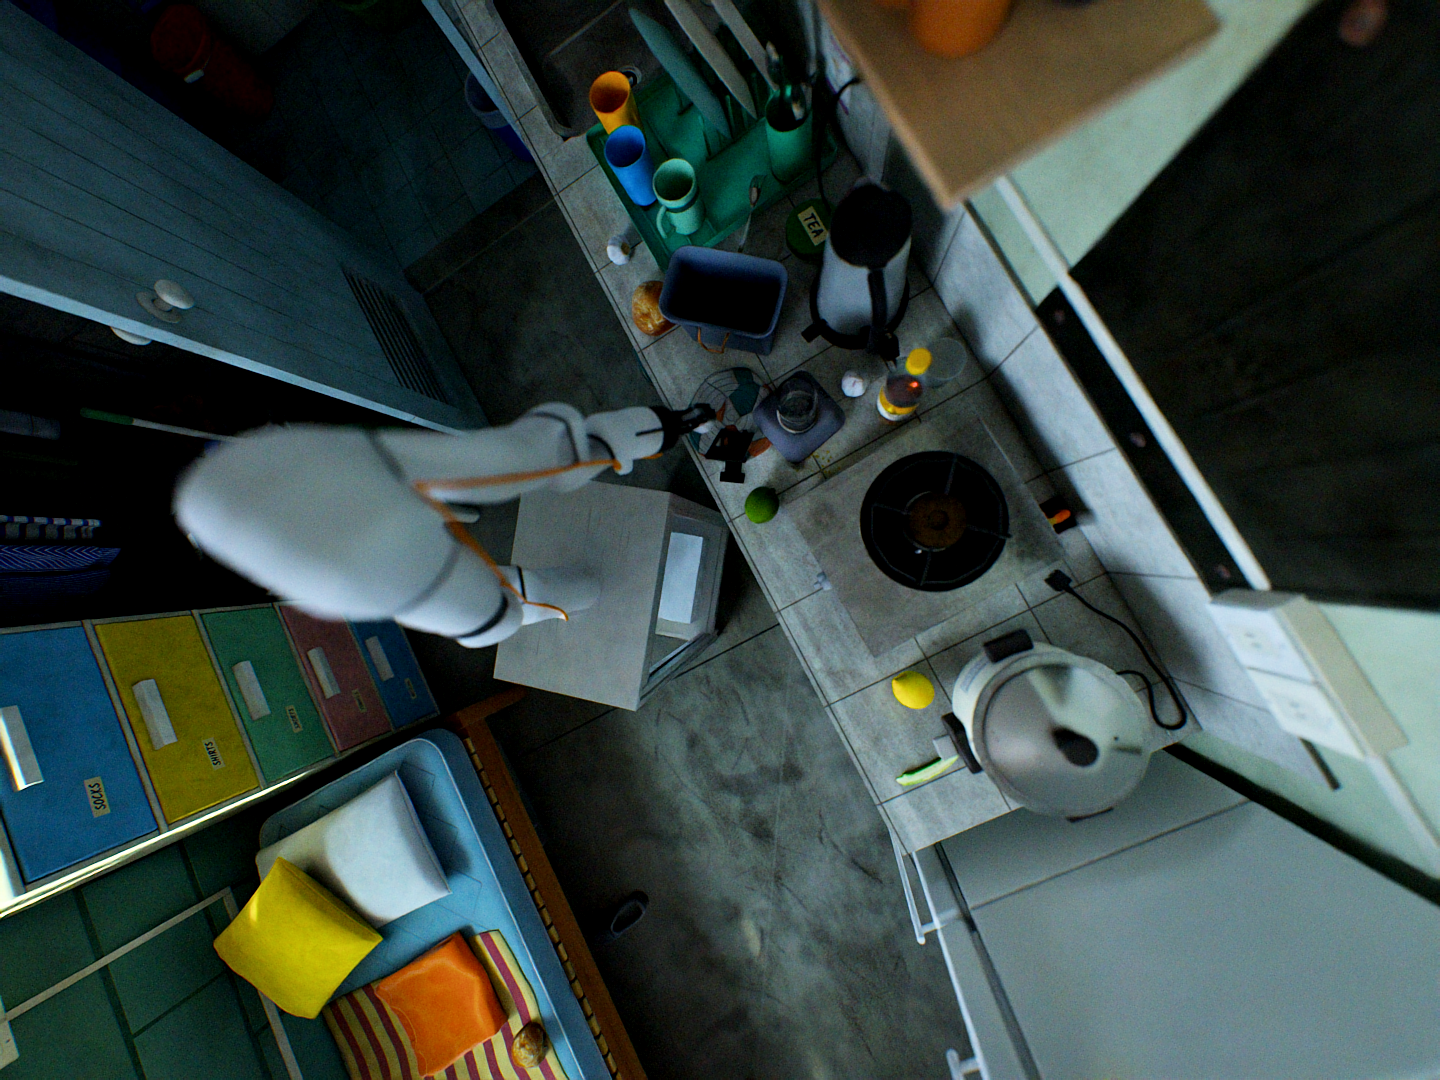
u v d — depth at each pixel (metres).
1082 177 0.496
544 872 1.537
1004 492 0.764
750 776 1.717
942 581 0.761
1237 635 0.557
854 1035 1.640
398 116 2.022
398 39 2.028
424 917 1.415
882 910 1.630
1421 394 0.333
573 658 0.969
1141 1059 0.508
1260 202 0.363
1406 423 0.349
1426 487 0.357
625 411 0.675
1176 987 0.552
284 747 1.379
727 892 1.724
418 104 2.006
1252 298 0.401
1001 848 0.876
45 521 1.137
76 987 1.143
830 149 0.899
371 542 0.264
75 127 0.977
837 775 1.664
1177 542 0.623
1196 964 0.563
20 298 1.370
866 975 1.636
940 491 0.753
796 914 1.680
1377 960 0.489
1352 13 0.276
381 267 1.849
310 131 2.100
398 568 0.291
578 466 0.561
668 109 0.958
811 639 0.900
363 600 0.286
